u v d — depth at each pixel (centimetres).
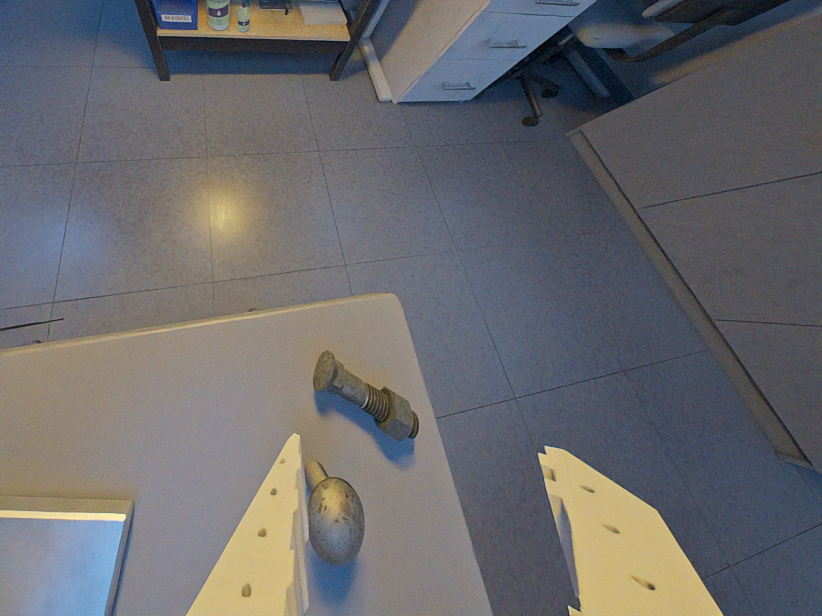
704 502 81.8
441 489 17.0
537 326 96.7
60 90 109.4
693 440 88.5
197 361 18.0
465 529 16.4
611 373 93.6
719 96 94.7
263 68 129.6
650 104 109.9
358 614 14.4
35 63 113.0
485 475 77.2
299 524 6.0
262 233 96.9
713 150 96.6
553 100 149.1
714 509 81.5
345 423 17.7
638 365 96.0
